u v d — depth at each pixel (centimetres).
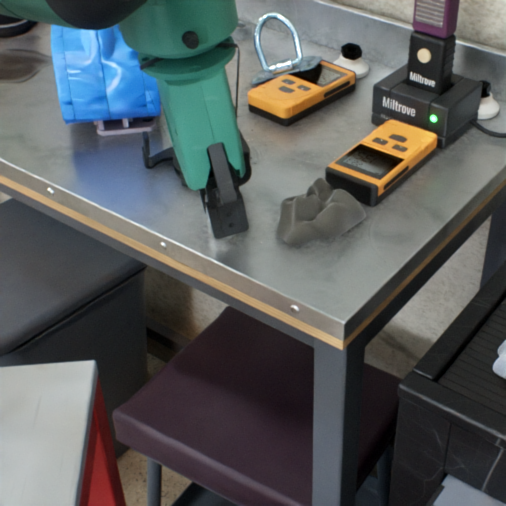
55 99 94.2
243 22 111.4
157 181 81.6
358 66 102.6
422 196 82.0
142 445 114.1
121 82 82.8
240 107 95.1
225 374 121.0
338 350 71.8
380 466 130.0
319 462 82.4
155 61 61.6
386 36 104.2
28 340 123.8
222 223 71.4
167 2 56.2
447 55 87.3
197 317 165.5
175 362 122.4
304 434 112.8
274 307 70.4
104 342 139.4
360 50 102.2
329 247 74.4
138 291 141.1
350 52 101.7
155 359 180.7
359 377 76.3
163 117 92.2
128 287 138.3
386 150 84.0
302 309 68.4
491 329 66.5
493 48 97.8
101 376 142.9
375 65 106.4
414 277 80.7
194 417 114.1
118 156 85.0
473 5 98.5
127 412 114.2
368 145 84.6
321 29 109.3
